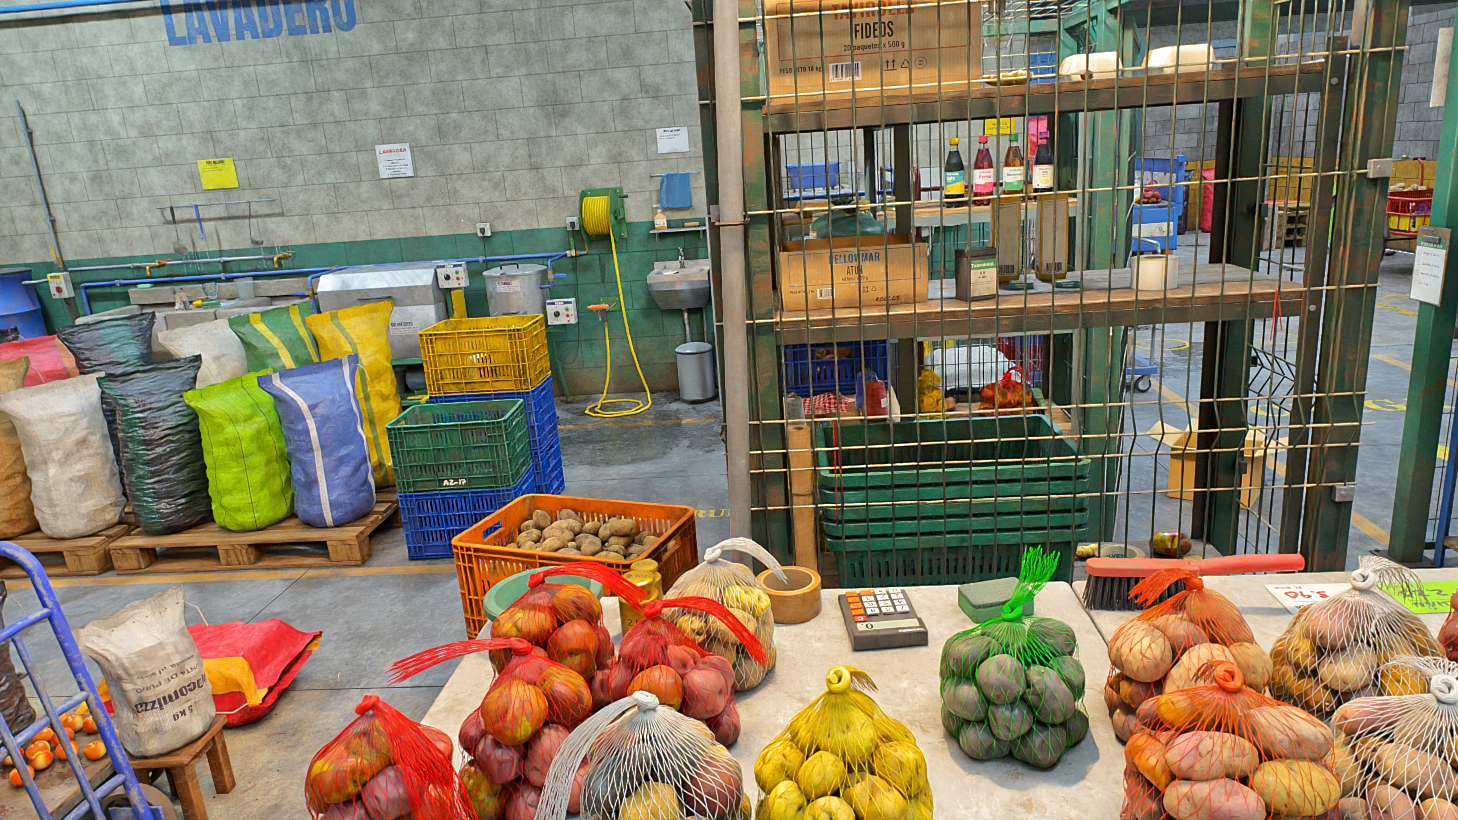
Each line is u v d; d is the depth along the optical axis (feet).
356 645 11.100
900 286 6.193
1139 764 2.888
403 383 21.167
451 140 20.800
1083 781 3.305
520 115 20.556
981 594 4.474
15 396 13.415
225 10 20.354
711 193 5.627
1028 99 5.335
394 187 21.167
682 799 3.062
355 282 19.795
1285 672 3.496
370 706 2.916
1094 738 3.532
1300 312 5.749
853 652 4.249
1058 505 6.299
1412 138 33.581
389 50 20.362
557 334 21.855
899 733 2.960
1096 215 10.118
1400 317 24.015
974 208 10.393
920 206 11.174
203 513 14.039
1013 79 5.328
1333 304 5.652
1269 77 5.401
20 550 7.008
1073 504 5.980
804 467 6.367
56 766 7.922
